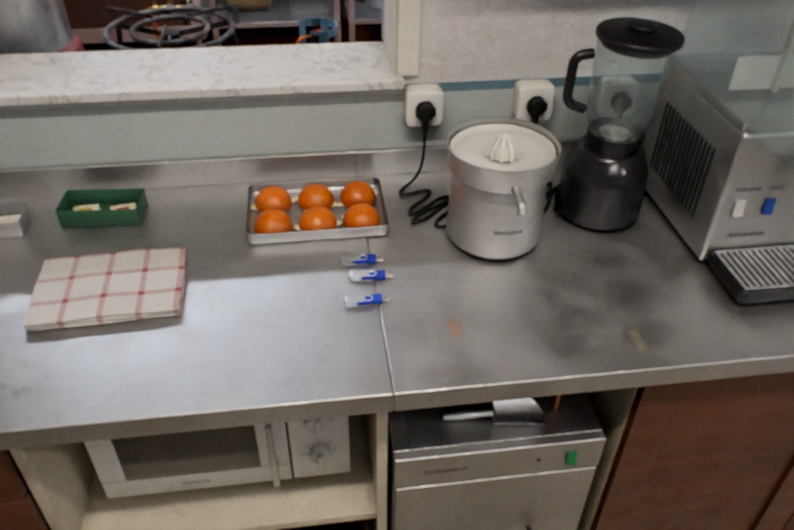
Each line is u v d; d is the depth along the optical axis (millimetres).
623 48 1148
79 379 1041
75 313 1126
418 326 1144
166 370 1058
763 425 1284
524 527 1392
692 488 1387
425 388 1040
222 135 1419
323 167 1480
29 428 970
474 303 1191
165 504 1327
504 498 1317
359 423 1486
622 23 1215
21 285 1206
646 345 1119
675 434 1263
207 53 1457
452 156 1194
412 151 1486
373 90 1375
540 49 1402
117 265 1224
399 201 1433
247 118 1404
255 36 4617
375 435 1197
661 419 1214
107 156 1412
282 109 1403
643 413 1196
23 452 1069
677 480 1360
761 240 1260
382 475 1235
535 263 1280
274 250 1296
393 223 1372
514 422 1236
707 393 1187
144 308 1138
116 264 1226
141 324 1136
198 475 1312
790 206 1219
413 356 1091
